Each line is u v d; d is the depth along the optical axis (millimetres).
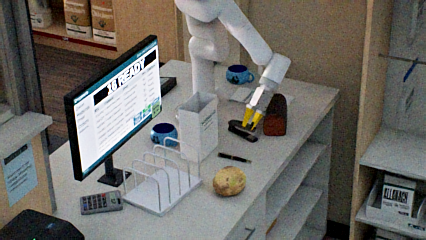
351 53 3454
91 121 2547
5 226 2380
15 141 2344
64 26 6148
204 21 2918
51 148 4792
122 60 2646
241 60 3649
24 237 2321
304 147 3582
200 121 2873
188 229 2605
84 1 5805
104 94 2582
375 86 3268
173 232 2594
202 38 3158
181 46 5511
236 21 2910
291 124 3189
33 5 6045
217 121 3013
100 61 5874
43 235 2326
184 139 2935
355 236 3532
